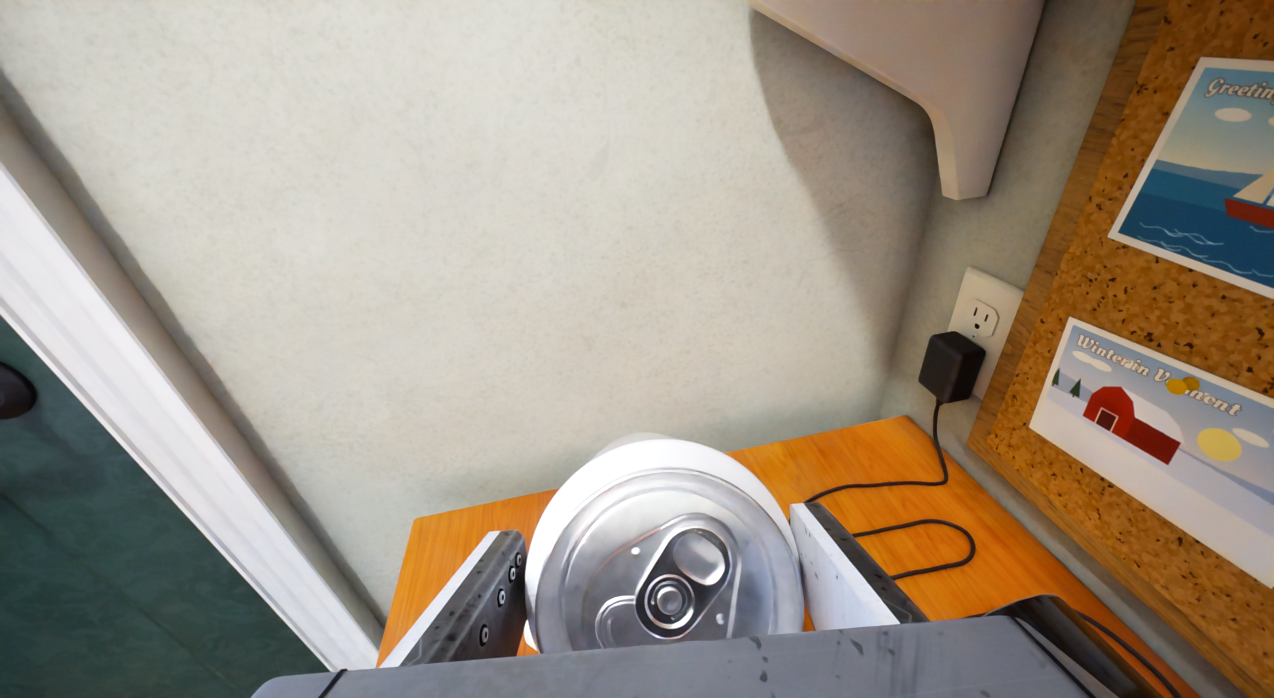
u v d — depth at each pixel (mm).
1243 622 277
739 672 52
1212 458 277
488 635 92
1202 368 275
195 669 640
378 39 325
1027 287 374
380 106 345
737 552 103
